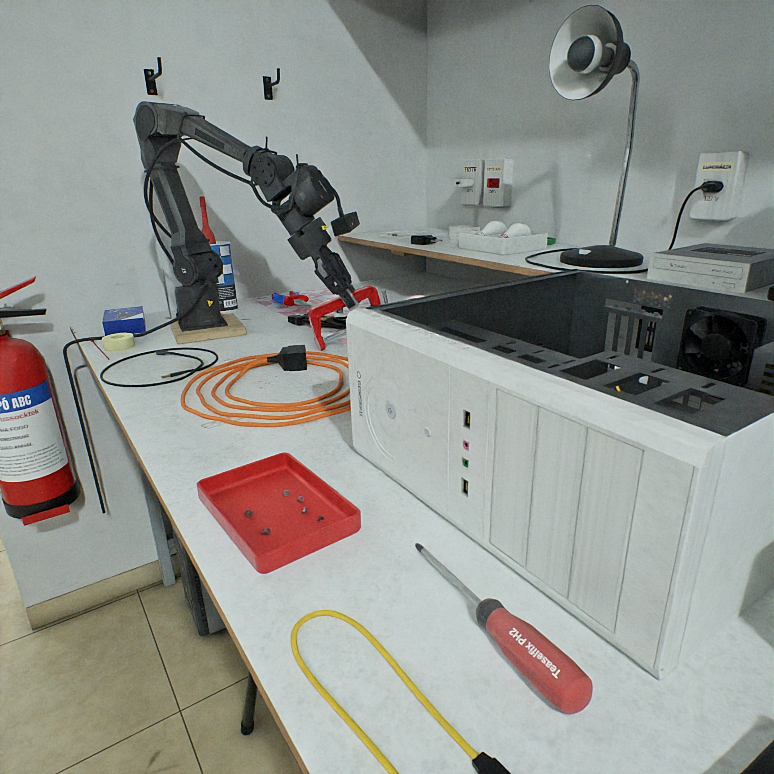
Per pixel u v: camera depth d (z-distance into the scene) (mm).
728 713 357
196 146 1346
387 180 1660
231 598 463
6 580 1646
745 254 860
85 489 1441
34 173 1188
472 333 661
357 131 1562
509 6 1338
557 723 354
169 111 1027
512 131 1414
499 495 471
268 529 536
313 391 886
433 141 1669
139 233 1334
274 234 1518
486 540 501
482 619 417
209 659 1363
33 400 1169
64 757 1143
